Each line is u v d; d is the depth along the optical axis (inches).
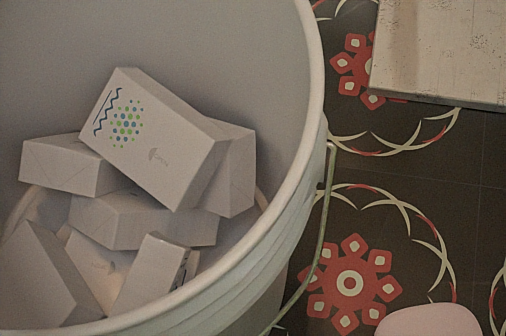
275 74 27.95
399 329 33.50
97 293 31.91
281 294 32.79
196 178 30.68
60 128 35.06
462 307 34.16
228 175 31.78
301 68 24.50
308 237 36.00
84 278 32.04
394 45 38.80
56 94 33.29
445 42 38.95
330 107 38.32
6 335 19.70
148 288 29.35
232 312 23.68
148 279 29.39
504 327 34.86
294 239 24.56
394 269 35.61
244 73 30.35
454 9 39.63
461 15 39.52
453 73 38.37
